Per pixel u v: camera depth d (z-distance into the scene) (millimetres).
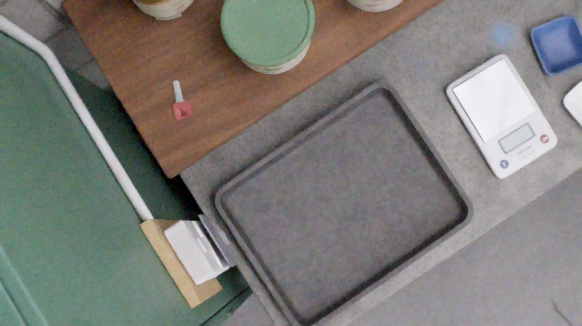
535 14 1558
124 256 971
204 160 1562
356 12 1125
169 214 1471
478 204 1539
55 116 1066
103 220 979
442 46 1560
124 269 934
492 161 1522
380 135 1550
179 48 1130
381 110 1553
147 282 1002
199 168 1561
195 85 1126
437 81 1557
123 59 1132
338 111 1524
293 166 1552
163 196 1531
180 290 1149
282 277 1539
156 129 1124
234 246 1550
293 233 1544
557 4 1558
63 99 1183
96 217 956
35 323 612
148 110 1126
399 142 1548
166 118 1124
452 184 1512
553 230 2378
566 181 2386
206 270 1176
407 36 1564
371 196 1543
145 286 980
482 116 1521
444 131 1550
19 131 858
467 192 1542
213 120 1122
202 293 1199
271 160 1529
